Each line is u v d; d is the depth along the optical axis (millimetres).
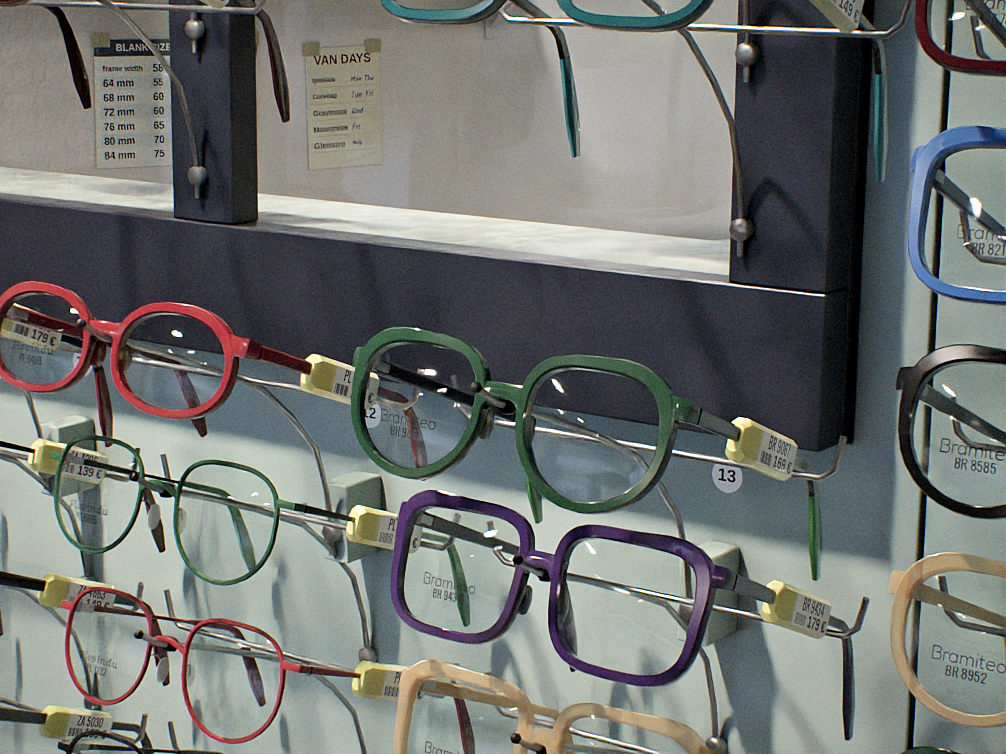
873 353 773
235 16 900
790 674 817
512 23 755
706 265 829
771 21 747
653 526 843
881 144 707
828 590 801
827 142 742
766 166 758
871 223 764
